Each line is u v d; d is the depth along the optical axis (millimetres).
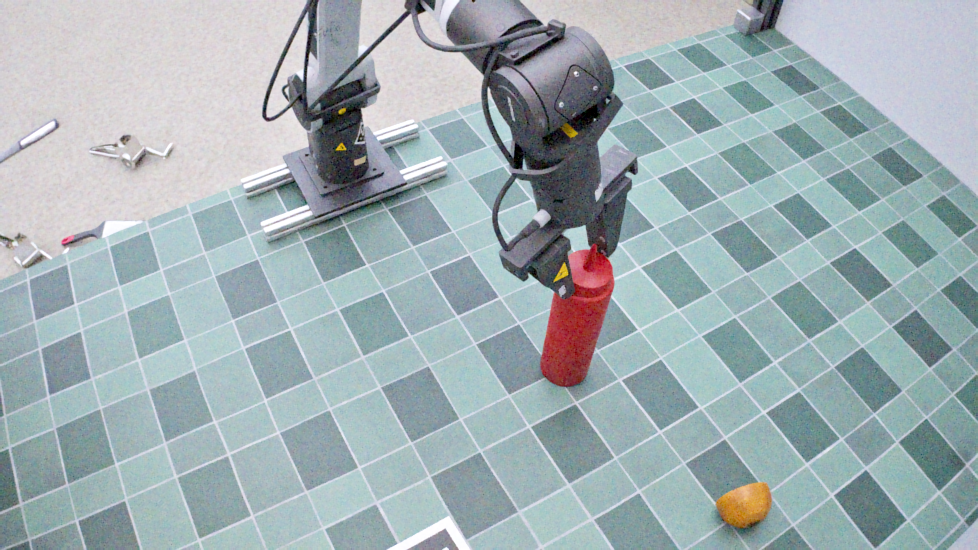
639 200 981
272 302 849
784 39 1265
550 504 710
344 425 755
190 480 703
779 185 1015
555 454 745
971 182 1032
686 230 950
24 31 2629
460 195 972
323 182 935
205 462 717
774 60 1217
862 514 706
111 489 689
